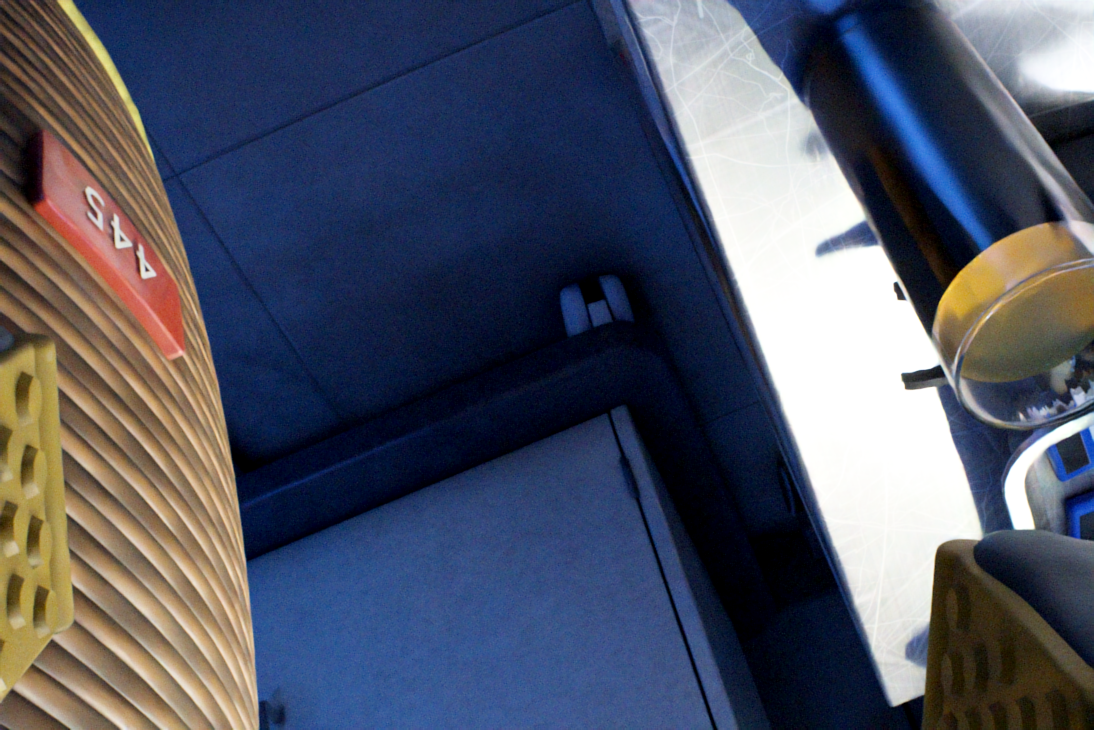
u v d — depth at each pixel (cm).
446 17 142.8
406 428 154.8
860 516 69.4
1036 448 63.5
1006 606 9.0
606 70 151.6
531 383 154.1
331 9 138.9
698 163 53.4
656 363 156.2
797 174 54.9
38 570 9.0
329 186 152.3
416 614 149.6
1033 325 45.2
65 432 31.4
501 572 149.9
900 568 72.9
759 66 51.2
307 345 165.6
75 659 28.7
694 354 181.8
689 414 162.8
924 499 69.7
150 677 31.2
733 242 56.3
